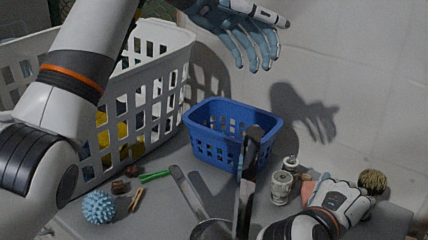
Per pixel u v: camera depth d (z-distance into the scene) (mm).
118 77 715
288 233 373
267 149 920
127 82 756
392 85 766
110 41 403
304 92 915
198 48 1040
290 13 855
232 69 1042
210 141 848
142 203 782
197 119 924
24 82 940
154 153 937
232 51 557
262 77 986
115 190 789
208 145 930
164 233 712
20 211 297
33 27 1345
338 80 831
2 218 278
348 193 511
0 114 575
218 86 1098
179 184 755
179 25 1091
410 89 748
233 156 831
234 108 943
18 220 290
